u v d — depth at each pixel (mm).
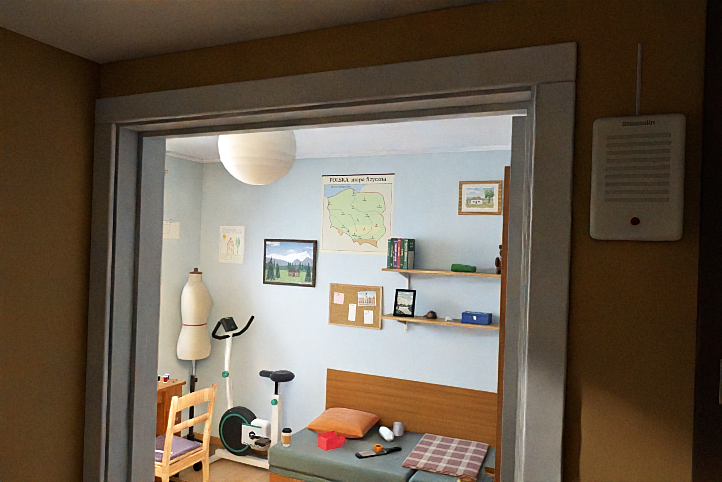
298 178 4414
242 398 4617
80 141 1052
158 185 1158
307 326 4357
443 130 3300
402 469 3248
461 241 3834
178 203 4582
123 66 1060
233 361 4663
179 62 999
